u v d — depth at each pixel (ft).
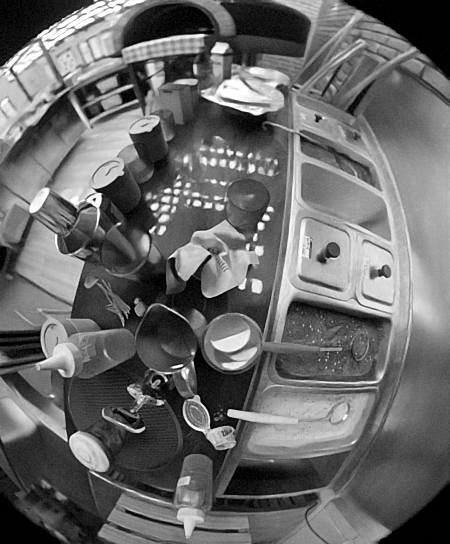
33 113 2.201
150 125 0.990
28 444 0.584
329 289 1.024
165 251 1.173
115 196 0.989
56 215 0.486
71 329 0.763
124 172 0.877
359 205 1.409
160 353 0.904
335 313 1.122
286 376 0.956
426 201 0.727
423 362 0.621
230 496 0.726
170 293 1.047
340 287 1.012
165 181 1.280
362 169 1.410
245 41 1.747
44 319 2.251
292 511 0.646
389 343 0.948
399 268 1.053
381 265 1.046
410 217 0.937
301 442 0.916
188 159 1.325
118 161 0.898
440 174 0.500
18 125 1.992
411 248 0.937
